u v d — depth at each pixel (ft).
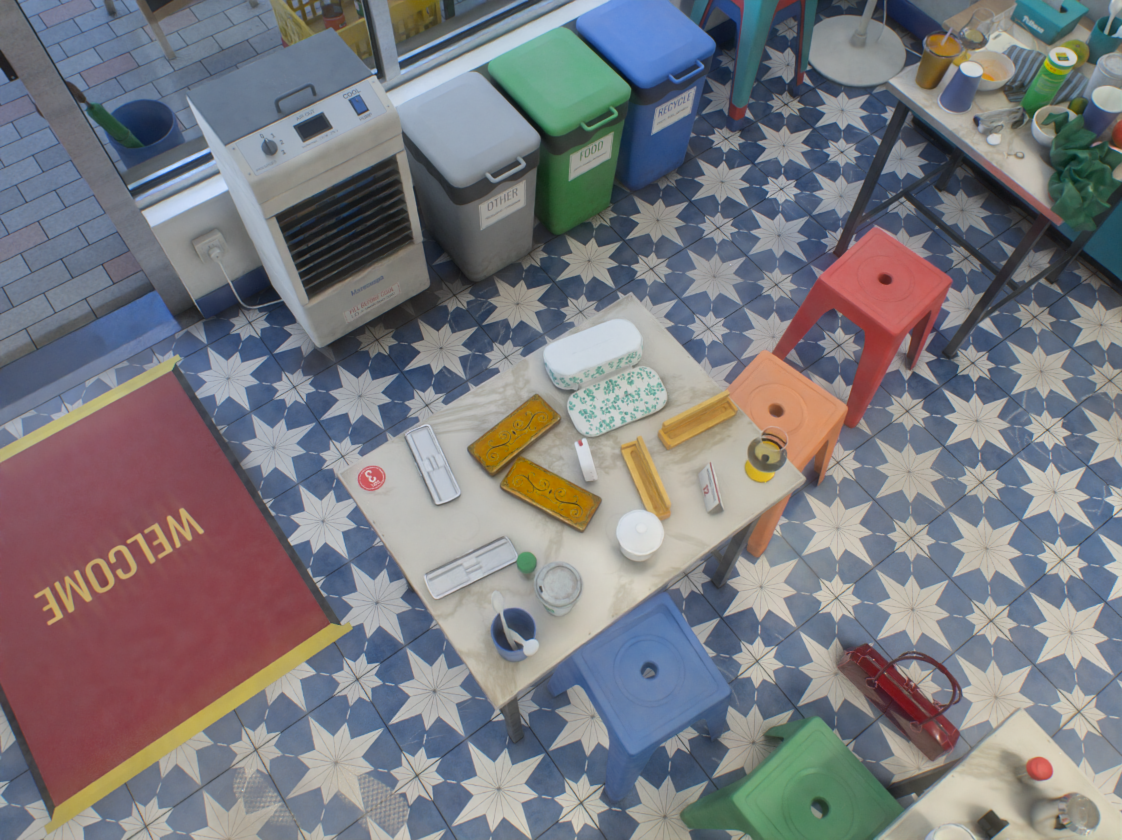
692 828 7.520
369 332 9.878
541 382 6.804
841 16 12.218
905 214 10.726
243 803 7.675
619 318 7.080
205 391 9.514
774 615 8.470
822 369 9.722
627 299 7.165
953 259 10.424
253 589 8.515
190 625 8.353
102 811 7.639
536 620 5.964
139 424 9.308
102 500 8.916
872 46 11.849
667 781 7.788
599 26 9.598
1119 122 7.844
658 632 6.900
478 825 7.613
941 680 8.212
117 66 11.715
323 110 7.584
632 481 6.435
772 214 10.707
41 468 9.068
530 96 9.124
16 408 9.397
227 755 7.850
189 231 8.935
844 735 7.981
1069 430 9.411
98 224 10.523
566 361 6.665
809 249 10.471
